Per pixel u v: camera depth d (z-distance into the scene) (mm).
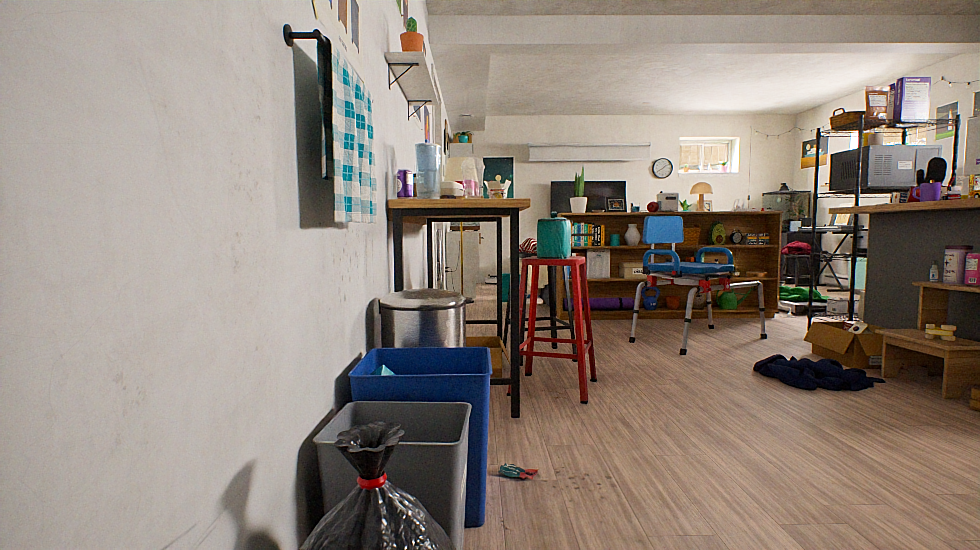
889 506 1421
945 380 2306
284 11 964
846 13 4041
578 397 2372
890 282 3057
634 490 1521
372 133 1397
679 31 4054
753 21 4058
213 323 693
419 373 1578
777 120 7589
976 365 2306
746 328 3983
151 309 561
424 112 3600
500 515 1393
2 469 384
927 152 3268
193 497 640
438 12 3958
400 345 1644
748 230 4549
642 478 1594
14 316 395
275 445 900
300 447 1027
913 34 4090
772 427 1994
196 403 649
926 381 2572
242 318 779
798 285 6838
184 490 621
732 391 2440
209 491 678
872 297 3197
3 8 388
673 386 2526
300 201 1041
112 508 498
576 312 2299
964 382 2309
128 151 526
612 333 3834
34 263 413
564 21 4031
